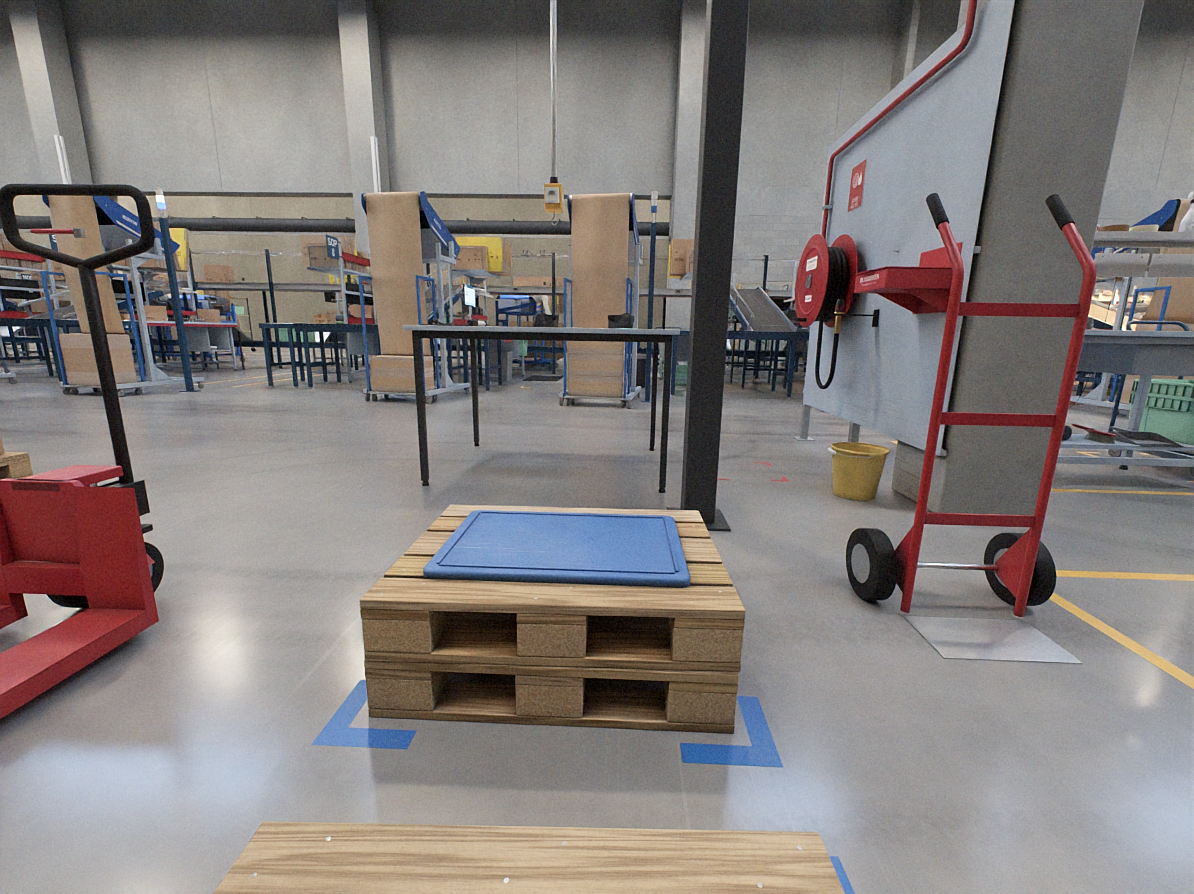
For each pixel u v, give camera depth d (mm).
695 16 13532
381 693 1102
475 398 3678
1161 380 3607
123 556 1343
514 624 1227
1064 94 2035
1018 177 2105
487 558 1206
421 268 5689
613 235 5552
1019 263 2175
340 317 8602
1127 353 2904
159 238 6350
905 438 2662
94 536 1341
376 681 1096
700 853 693
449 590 1095
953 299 1357
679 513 1590
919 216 2586
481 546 1273
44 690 1130
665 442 2672
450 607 1050
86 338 5891
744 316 8131
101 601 1369
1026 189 2113
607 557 1223
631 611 1042
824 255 3192
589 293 5761
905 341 2686
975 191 2175
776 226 14554
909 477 2678
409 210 5576
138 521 1341
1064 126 2059
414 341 2612
